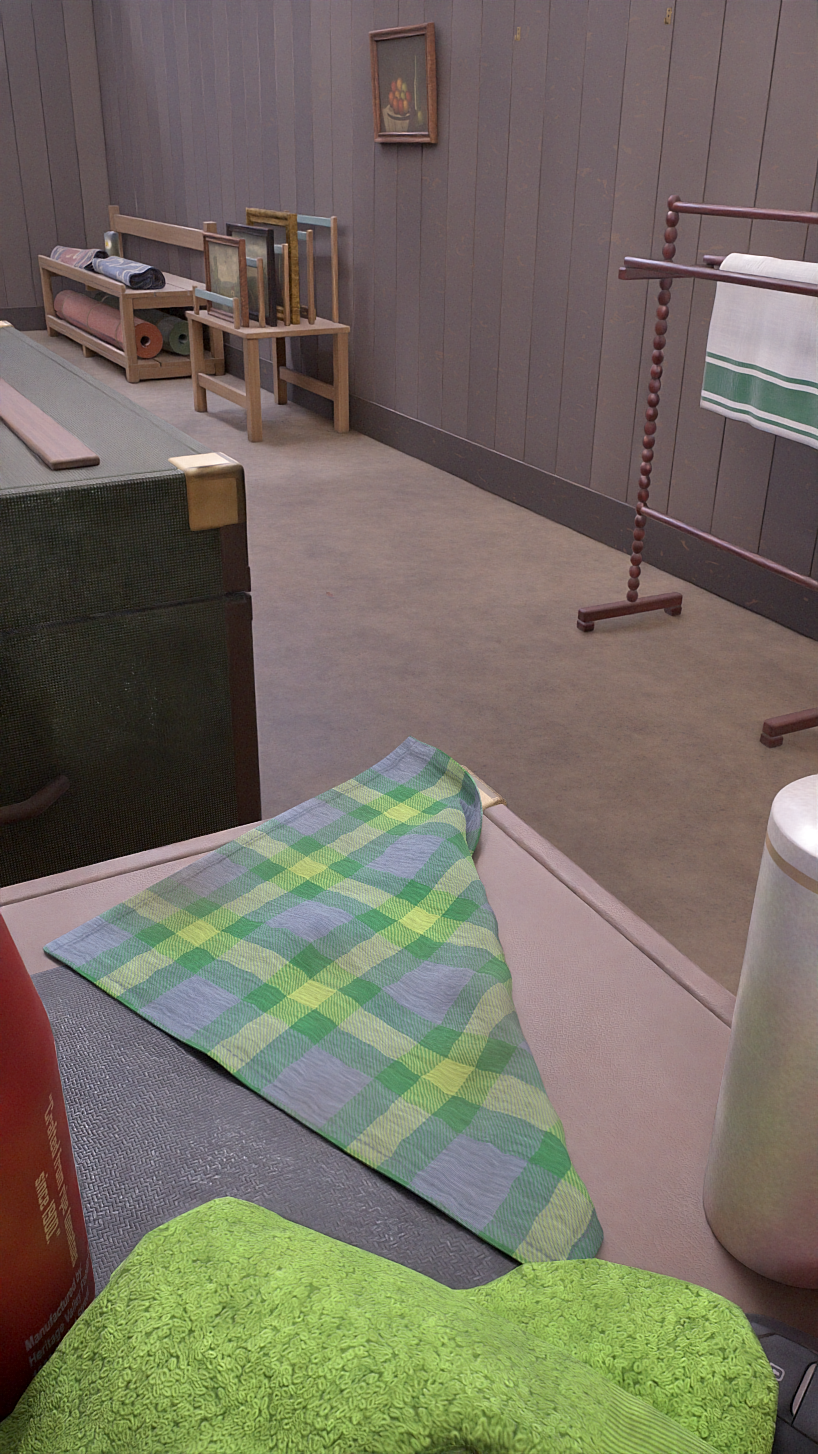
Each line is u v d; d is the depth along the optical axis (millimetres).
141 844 940
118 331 5000
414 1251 348
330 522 3136
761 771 1917
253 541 2980
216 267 4018
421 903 502
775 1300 336
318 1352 256
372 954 471
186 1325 271
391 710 2106
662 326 2221
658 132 2517
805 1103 310
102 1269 341
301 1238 297
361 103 3608
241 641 906
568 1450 241
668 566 2785
